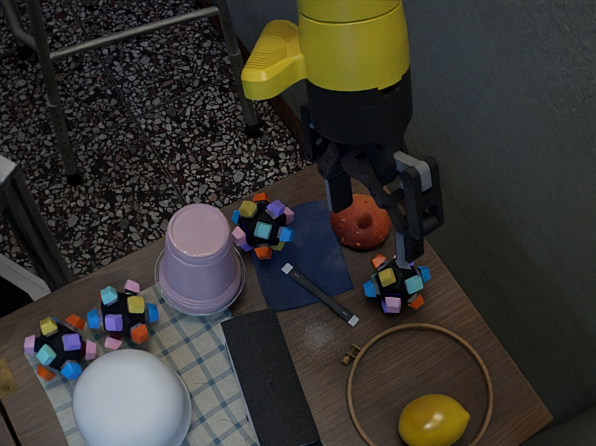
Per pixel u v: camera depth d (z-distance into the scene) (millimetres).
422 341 855
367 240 881
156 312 799
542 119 998
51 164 1764
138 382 712
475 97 1118
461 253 1395
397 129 496
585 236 1030
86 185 1748
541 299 1212
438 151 1296
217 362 817
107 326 753
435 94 1216
